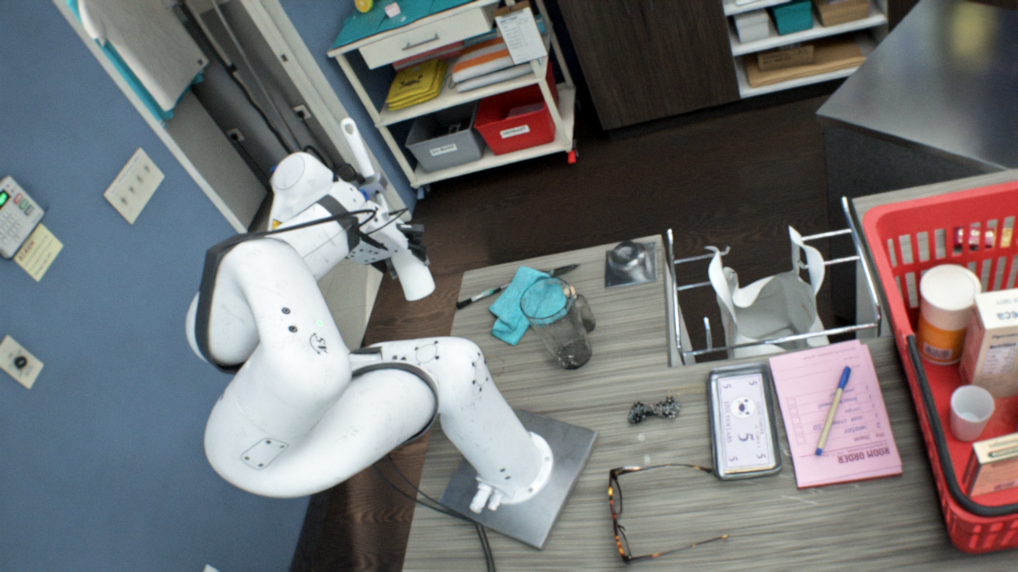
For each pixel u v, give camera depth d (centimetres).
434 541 102.9
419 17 259.5
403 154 335.1
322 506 228.0
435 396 75.2
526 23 257.0
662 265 124.8
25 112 144.7
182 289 187.3
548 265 135.7
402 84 306.2
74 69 159.8
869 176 157.5
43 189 147.8
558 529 97.1
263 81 352.6
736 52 270.3
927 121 140.8
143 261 175.1
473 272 142.5
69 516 139.9
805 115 278.7
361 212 66.7
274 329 55.5
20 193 138.9
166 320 179.7
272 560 201.0
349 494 231.2
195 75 319.5
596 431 106.1
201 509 178.8
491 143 309.4
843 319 207.2
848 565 78.9
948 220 85.2
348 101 292.5
